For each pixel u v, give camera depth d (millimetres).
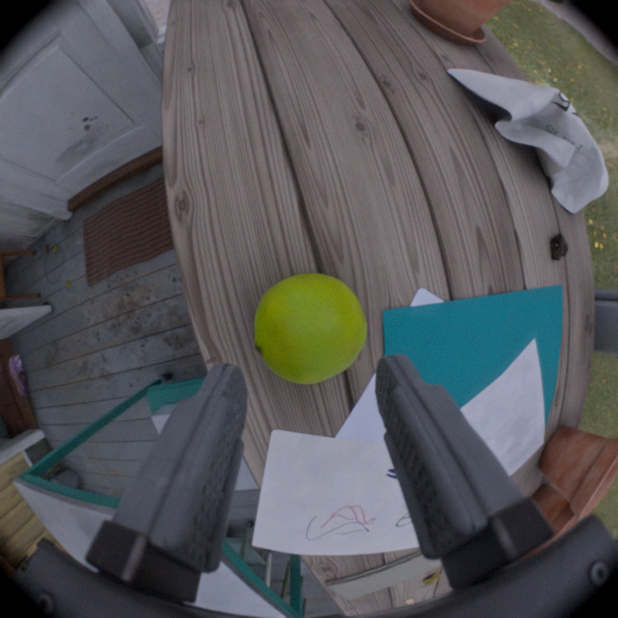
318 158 166
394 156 169
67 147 512
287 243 171
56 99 291
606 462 104
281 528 197
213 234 167
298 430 185
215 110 155
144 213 907
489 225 179
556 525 145
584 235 191
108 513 175
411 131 167
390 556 216
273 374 180
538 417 205
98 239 897
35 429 929
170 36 135
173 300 961
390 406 78
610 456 104
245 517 1094
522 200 180
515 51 837
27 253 799
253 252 170
